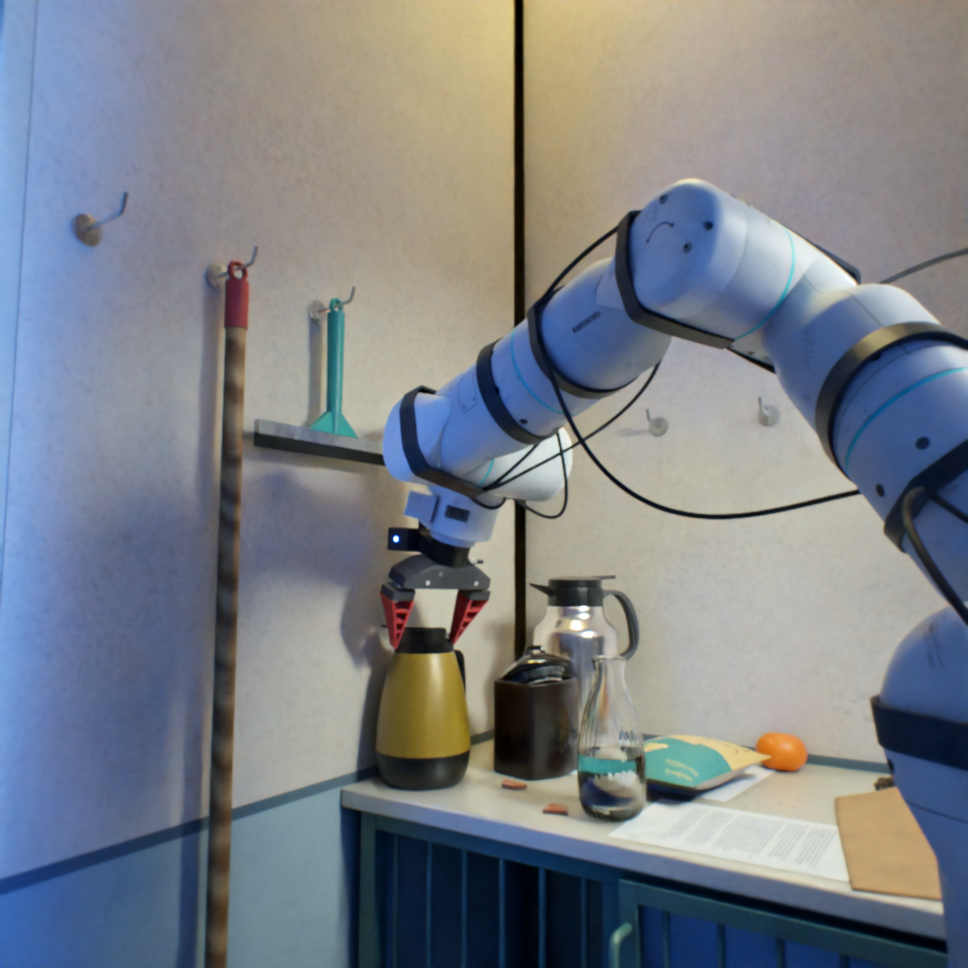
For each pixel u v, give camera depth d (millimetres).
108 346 832
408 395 892
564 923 1394
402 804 1011
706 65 1385
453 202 1365
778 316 613
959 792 349
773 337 616
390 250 1219
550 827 907
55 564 774
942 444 467
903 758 375
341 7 1158
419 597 1231
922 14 1204
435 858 1229
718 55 1375
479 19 1466
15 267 758
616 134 1469
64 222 800
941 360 498
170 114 909
